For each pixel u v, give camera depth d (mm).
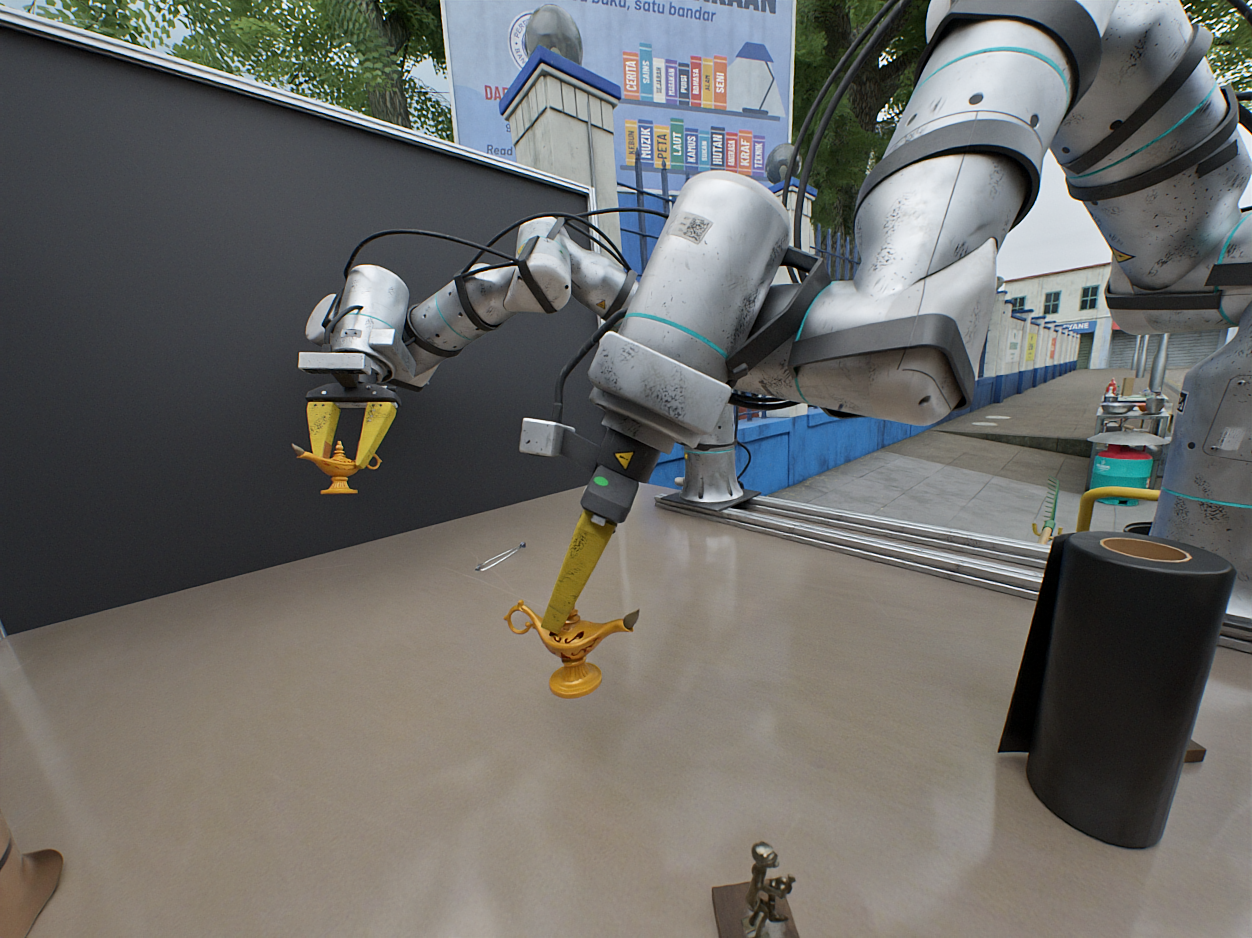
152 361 716
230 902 269
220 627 627
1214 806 282
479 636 557
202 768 375
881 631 505
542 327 1215
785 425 3308
